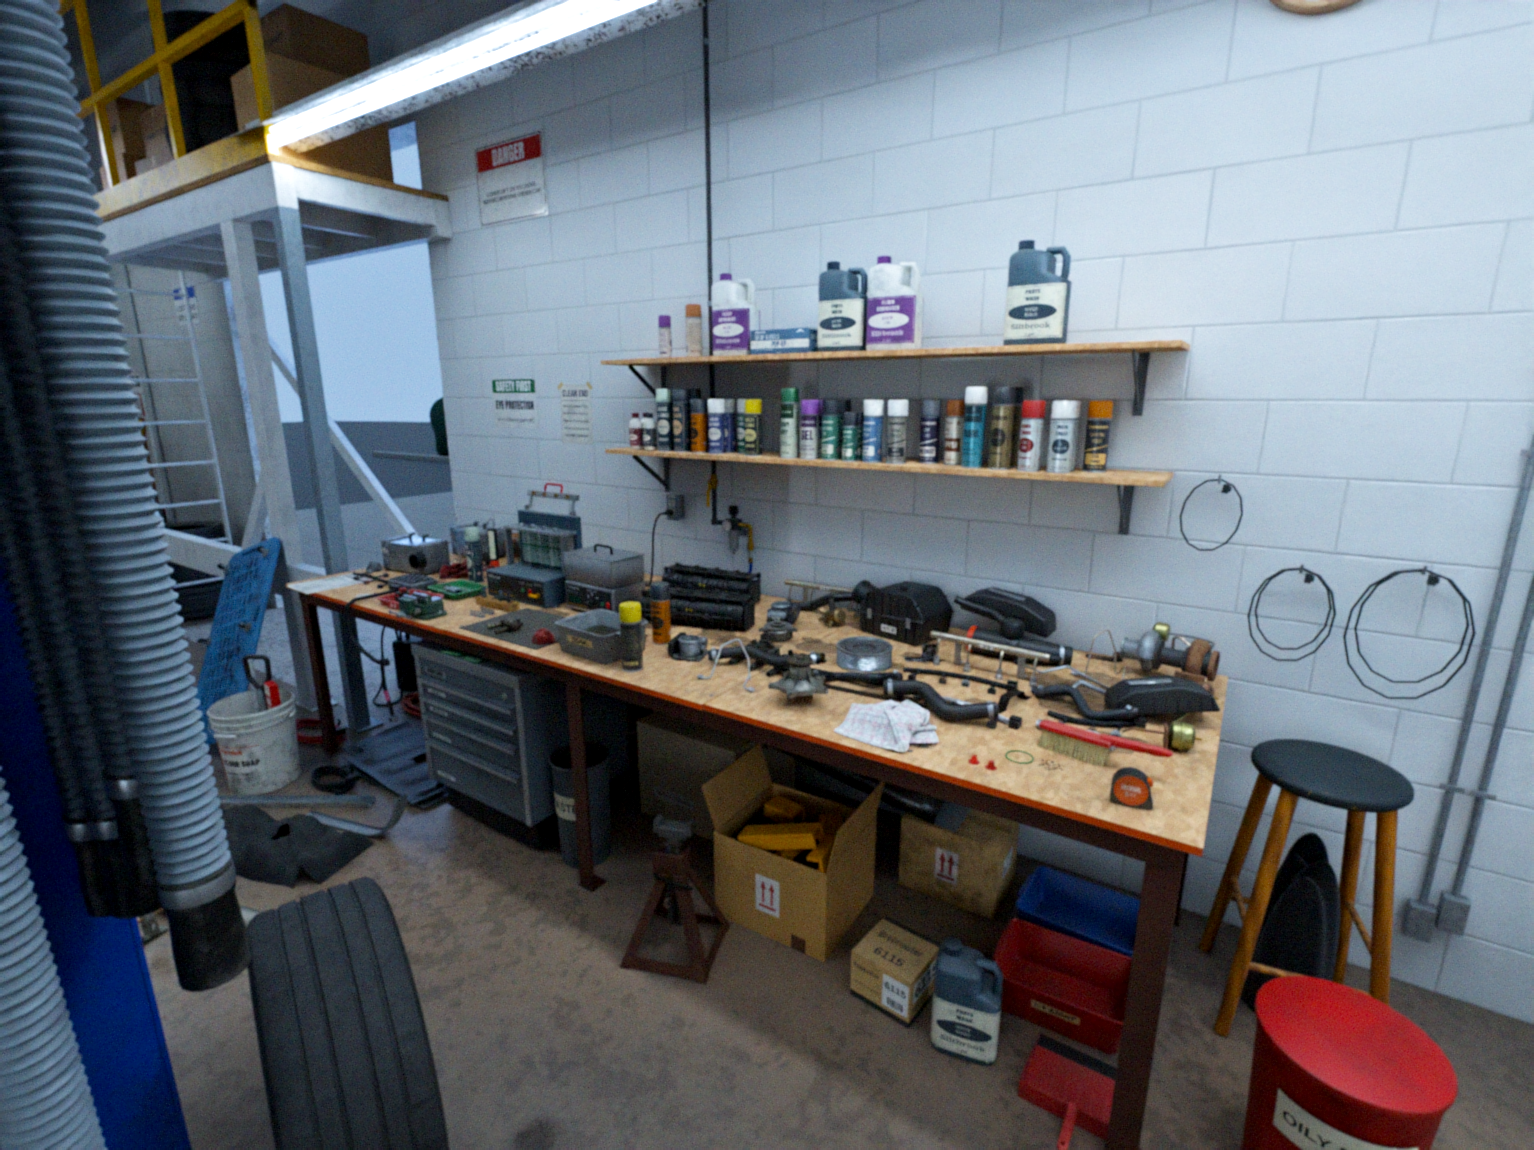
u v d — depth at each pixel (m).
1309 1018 1.471
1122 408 2.218
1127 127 2.070
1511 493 1.786
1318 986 1.563
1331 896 1.874
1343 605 2.014
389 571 3.477
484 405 3.888
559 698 2.641
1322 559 2.020
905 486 2.657
